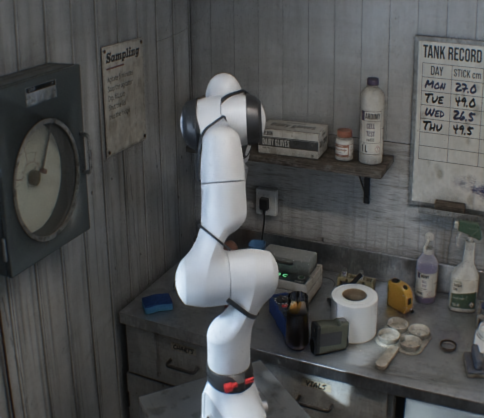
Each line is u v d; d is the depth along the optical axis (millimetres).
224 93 1744
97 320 2255
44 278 1981
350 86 2400
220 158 1586
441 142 2286
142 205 2448
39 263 1953
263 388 1872
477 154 2240
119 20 2189
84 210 1928
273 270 1623
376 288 2457
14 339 1874
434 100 2263
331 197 2534
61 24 1933
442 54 2213
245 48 2544
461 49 2181
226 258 1612
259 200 2607
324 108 2463
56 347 2062
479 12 2139
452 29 2192
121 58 2218
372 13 2300
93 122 2129
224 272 1595
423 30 2236
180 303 2381
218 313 2315
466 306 2265
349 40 2360
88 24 2050
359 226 2512
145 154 2425
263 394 1846
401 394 1924
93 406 2275
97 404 2296
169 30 2493
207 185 1600
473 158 2249
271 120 2503
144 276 2508
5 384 1857
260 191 2622
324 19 2382
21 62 1791
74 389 2162
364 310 2097
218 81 1757
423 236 2410
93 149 2144
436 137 2290
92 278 2207
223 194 1587
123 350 2421
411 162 2351
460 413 1907
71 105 1825
